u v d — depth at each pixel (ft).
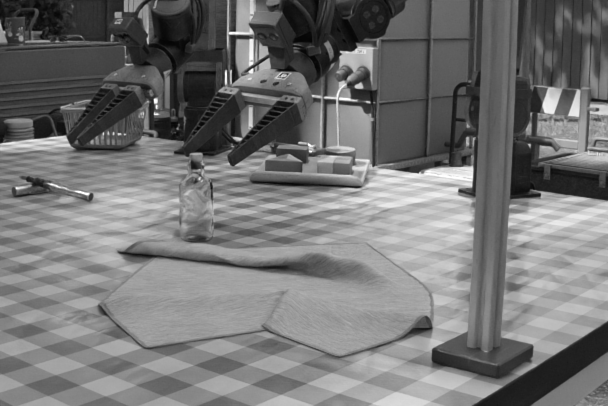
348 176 4.906
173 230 3.925
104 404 2.174
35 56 13.523
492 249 2.405
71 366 2.401
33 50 13.487
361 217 4.236
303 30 4.055
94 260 3.432
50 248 3.588
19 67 13.343
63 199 4.515
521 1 4.593
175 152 5.972
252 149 3.744
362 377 2.381
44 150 6.070
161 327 2.713
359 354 2.543
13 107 13.348
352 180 4.909
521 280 3.269
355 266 3.212
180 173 5.278
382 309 2.919
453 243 3.786
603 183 14.041
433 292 3.119
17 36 14.655
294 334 2.680
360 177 5.048
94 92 14.415
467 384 2.338
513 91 2.365
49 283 3.129
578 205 4.589
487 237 2.426
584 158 15.258
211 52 5.867
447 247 3.721
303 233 3.915
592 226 4.130
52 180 4.715
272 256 3.525
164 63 4.761
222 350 2.554
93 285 3.121
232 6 17.759
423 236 3.897
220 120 3.957
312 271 3.311
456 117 17.153
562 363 2.600
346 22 4.142
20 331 2.649
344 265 3.226
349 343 2.614
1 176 5.110
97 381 2.310
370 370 2.429
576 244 3.796
